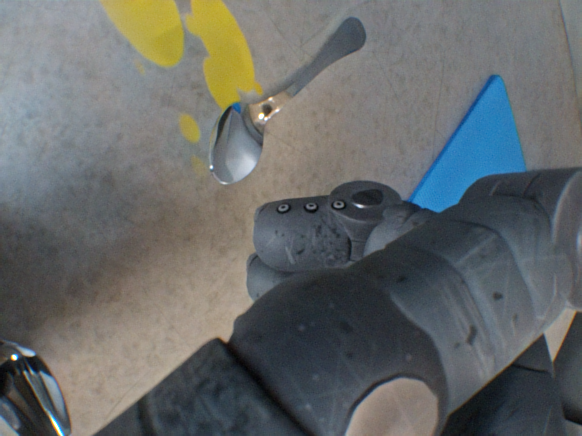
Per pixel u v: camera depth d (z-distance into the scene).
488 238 0.050
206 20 0.189
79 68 0.158
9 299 0.152
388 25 0.267
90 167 0.168
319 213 0.103
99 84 0.164
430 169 0.313
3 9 0.133
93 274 0.174
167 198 0.192
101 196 0.172
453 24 0.316
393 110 0.281
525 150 0.434
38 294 0.160
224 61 0.199
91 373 0.178
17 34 0.139
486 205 0.057
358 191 0.108
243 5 0.200
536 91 0.442
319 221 0.102
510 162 0.400
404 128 0.290
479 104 0.346
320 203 0.106
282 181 0.231
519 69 0.405
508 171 0.400
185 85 0.189
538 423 0.054
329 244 0.102
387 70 0.272
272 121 0.221
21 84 0.144
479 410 0.059
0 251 0.148
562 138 0.522
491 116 0.363
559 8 0.486
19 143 0.148
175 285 0.200
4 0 0.133
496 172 0.382
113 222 0.177
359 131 0.263
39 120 0.151
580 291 0.054
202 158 0.200
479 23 0.343
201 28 0.188
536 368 0.064
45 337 0.163
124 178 0.178
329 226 0.102
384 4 0.262
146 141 0.181
